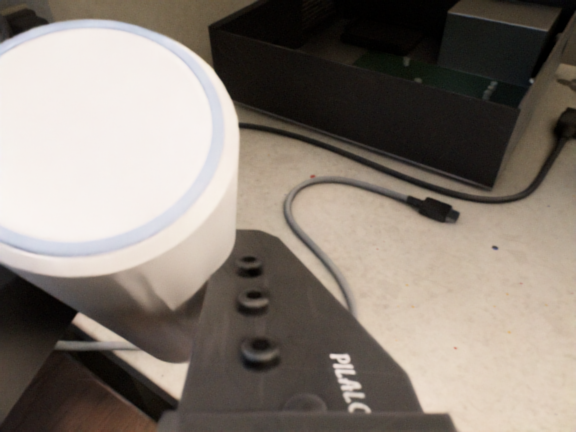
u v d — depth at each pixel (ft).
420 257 1.423
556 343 1.199
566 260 1.401
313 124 1.902
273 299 0.296
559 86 2.173
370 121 1.733
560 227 1.503
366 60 2.308
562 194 1.619
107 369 2.082
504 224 1.519
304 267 0.340
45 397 1.124
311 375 0.230
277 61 1.815
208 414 0.176
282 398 0.215
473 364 1.162
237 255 0.355
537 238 1.470
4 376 0.304
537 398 1.095
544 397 1.096
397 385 0.226
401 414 0.180
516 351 1.185
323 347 0.252
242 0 2.324
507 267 1.386
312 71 1.748
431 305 1.293
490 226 1.513
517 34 2.013
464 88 2.080
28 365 0.335
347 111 1.766
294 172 1.744
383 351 0.250
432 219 1.543
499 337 1.215
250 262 0.324
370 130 1.757
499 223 1.522
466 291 1.326
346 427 0.173
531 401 1.090
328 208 1.594
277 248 0.369
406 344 1.207
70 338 1.815
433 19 2.474
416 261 1.412
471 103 1.472
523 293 1.316
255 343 0.237
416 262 1.409
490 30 2.065
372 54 2.356
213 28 1.902
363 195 1.639
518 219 1.534
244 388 0.220
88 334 1.261
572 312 1.266
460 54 2.201
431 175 1.713
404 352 1.190
